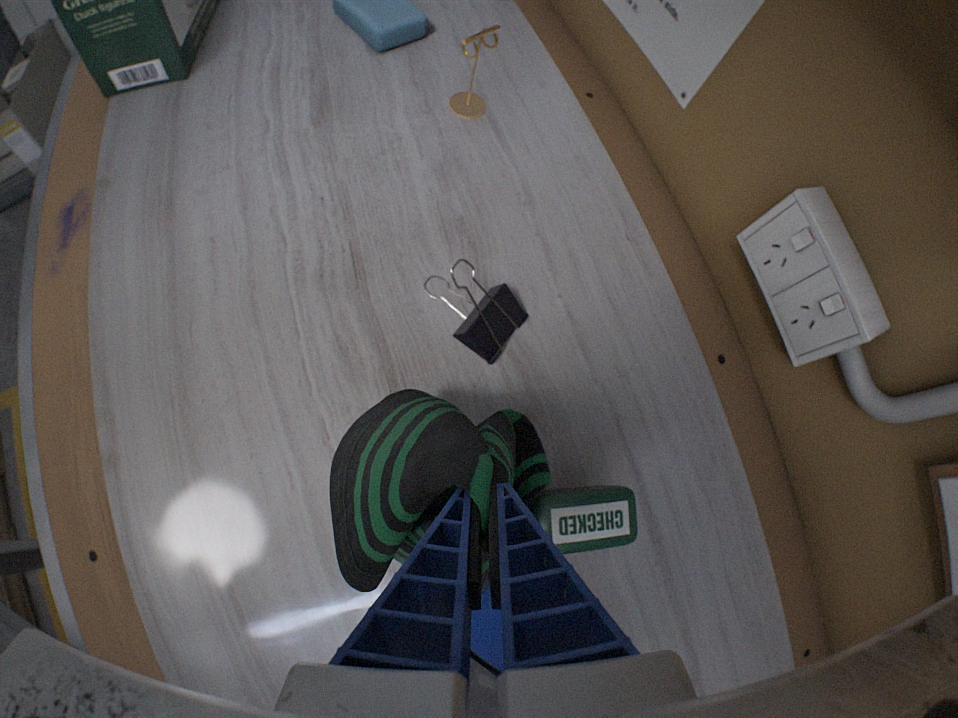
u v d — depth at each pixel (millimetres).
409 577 70
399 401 229
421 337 332
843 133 227
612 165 416
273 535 273
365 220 351
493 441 179
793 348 289
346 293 331
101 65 298
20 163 983
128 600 235
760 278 304
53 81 774
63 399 264
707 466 345
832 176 248
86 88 342
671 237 407
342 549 143
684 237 411
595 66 462
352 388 312
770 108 276
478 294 350
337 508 155
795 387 334
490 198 378
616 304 371
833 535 311
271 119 364
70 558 231
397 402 226
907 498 235
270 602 259
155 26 286
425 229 358
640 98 414
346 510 146
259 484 281
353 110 381
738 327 386
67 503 243
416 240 354
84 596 226
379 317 330
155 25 285
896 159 196
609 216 396
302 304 322
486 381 331
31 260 283
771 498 350
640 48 383
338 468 169
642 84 402
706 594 313
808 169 265
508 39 449
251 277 320
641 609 302
